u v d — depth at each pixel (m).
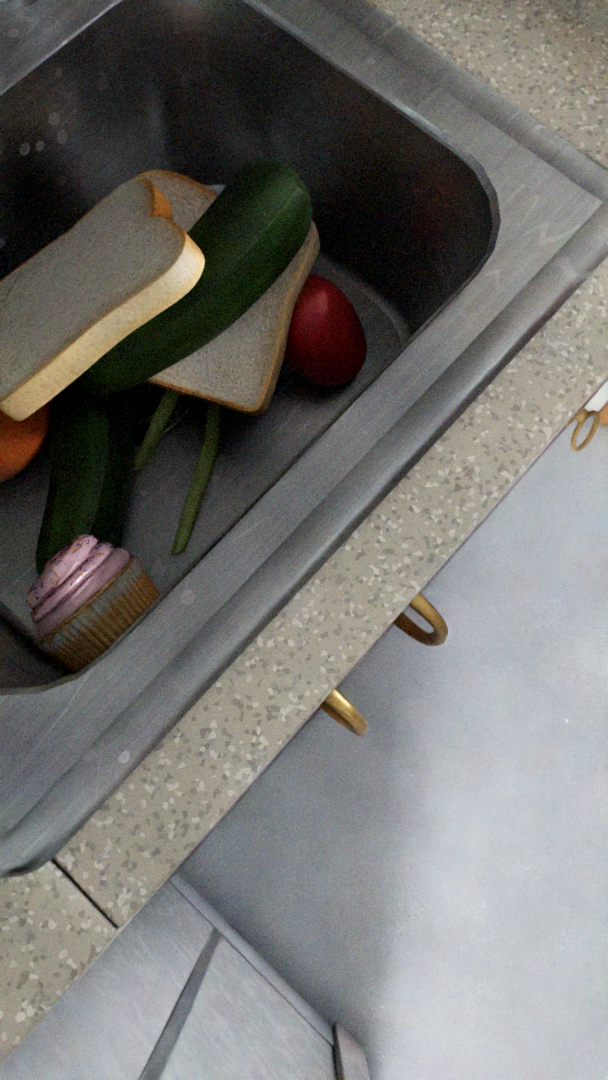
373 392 0.328
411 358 0.333
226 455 0.456
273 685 0.297
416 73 0.374
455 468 0.322
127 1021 0.578
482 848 1.078
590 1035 1.017
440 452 0.324
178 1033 0.627
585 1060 1.009
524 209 0.354
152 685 0.294
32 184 0.419
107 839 0.281
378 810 1.090
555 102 0.373
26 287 0.394
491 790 1.099
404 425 0.323
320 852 1.074
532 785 1.101
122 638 0.301
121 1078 0.503
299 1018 0.943
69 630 0.345
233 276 0.363
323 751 1.111
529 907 1.058
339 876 1.066
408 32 0.380
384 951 1.041
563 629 1.162
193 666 0.295
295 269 0.403
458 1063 1.007
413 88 0.372
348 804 1.092
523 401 0.330
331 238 0.479
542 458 1.236
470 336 0.336
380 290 0.481
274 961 1.037
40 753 0.287
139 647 0.298
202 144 0.479
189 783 0.287
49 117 0.400
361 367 0.450
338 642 0.302
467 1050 1.011
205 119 0.463
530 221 0.352
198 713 0.294
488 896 1.061
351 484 0.315
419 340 0.335
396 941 1.045
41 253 0.408
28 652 0.410
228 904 1.055
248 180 0.360
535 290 0.341
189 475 0.452
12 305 0.391
